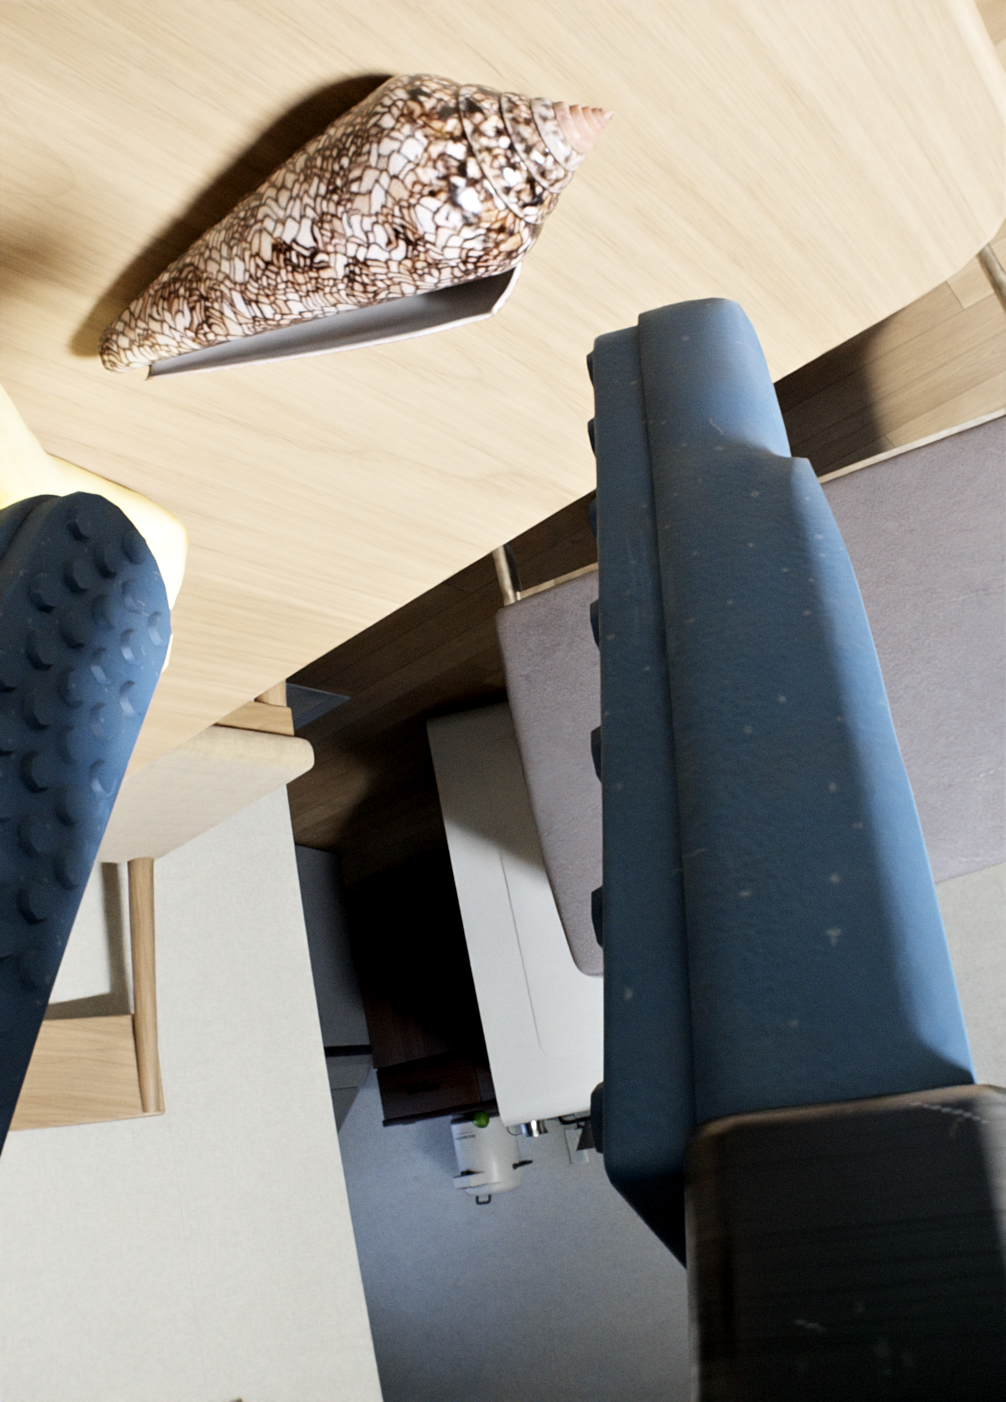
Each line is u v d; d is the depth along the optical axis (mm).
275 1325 1337
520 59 126
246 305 132
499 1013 1994
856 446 1593
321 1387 1345
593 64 129
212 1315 1276
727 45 129
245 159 133
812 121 144
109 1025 1280
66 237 138
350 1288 1455
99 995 1358
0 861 66
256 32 115
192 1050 1433
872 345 1356
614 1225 3185
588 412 203
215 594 239
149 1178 1298
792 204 159
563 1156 3360
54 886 72
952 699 958
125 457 186
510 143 114
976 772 934
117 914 1432
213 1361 1247
